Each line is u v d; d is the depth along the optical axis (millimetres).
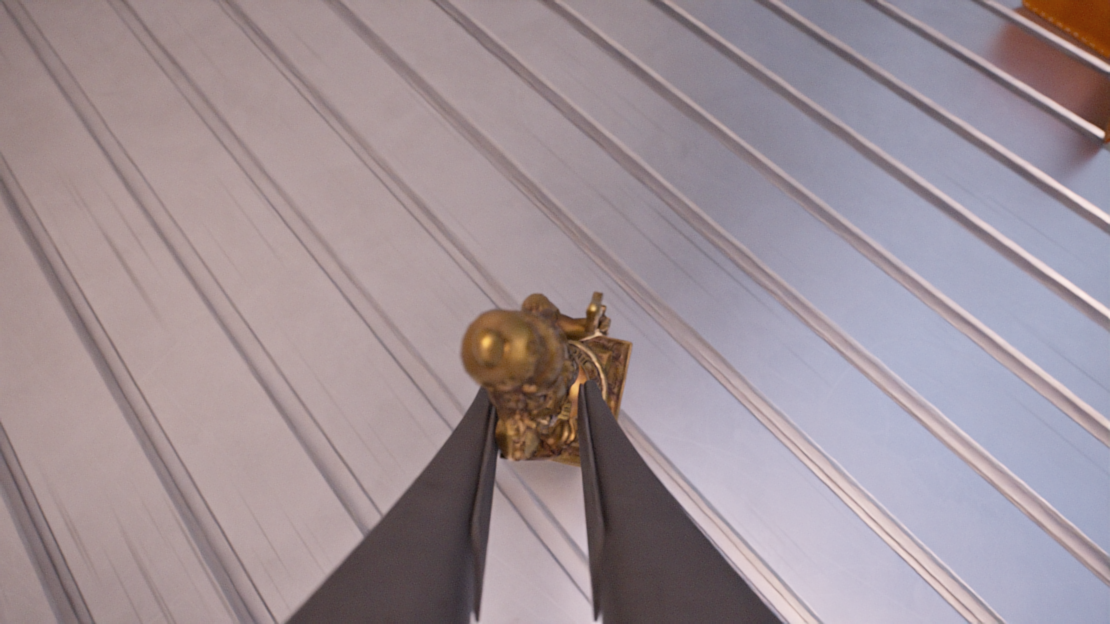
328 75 407
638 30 427
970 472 291
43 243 362
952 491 287
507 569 271
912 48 419
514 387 113
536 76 410
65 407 304
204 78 406
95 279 337
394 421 301
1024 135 385
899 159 376
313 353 318
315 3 439
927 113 402
